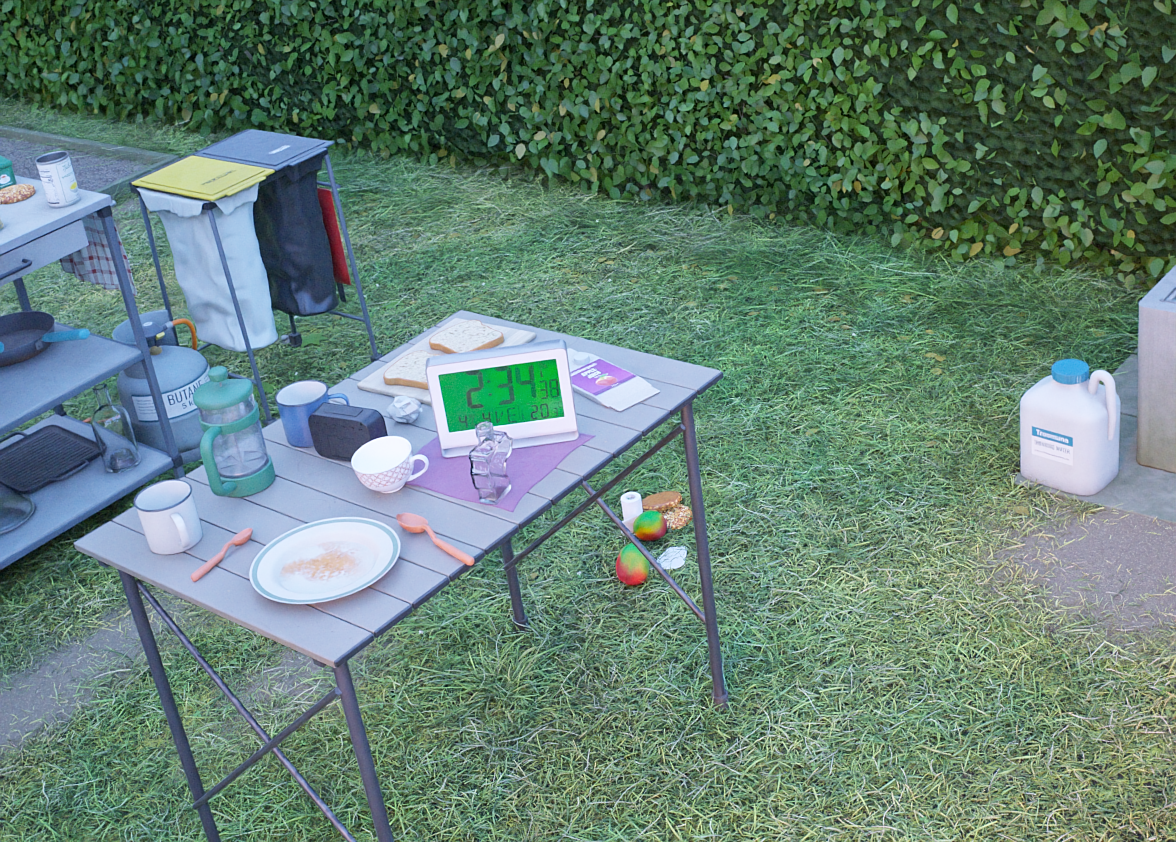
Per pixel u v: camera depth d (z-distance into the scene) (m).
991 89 4.236
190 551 2.411
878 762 2.818
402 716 3.117
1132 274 4.379
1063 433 3.428
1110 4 3.923
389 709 3.151
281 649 3.375
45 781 3.085
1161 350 3.382
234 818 2.909
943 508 3.480
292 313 4.398
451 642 3.320
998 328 4.173
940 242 4.545
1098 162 4.141
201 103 6.516
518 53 5.252
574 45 5.022
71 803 3.010
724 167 4.956
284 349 4.697
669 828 2.753
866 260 4.668
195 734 3.158
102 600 3.628
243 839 2.863
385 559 2.289
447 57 5.461
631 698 3.071
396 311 4.759
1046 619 3.123
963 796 2.727
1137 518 3.378
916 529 3.436
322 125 6.098
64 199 3.598
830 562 3.393
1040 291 4.292
